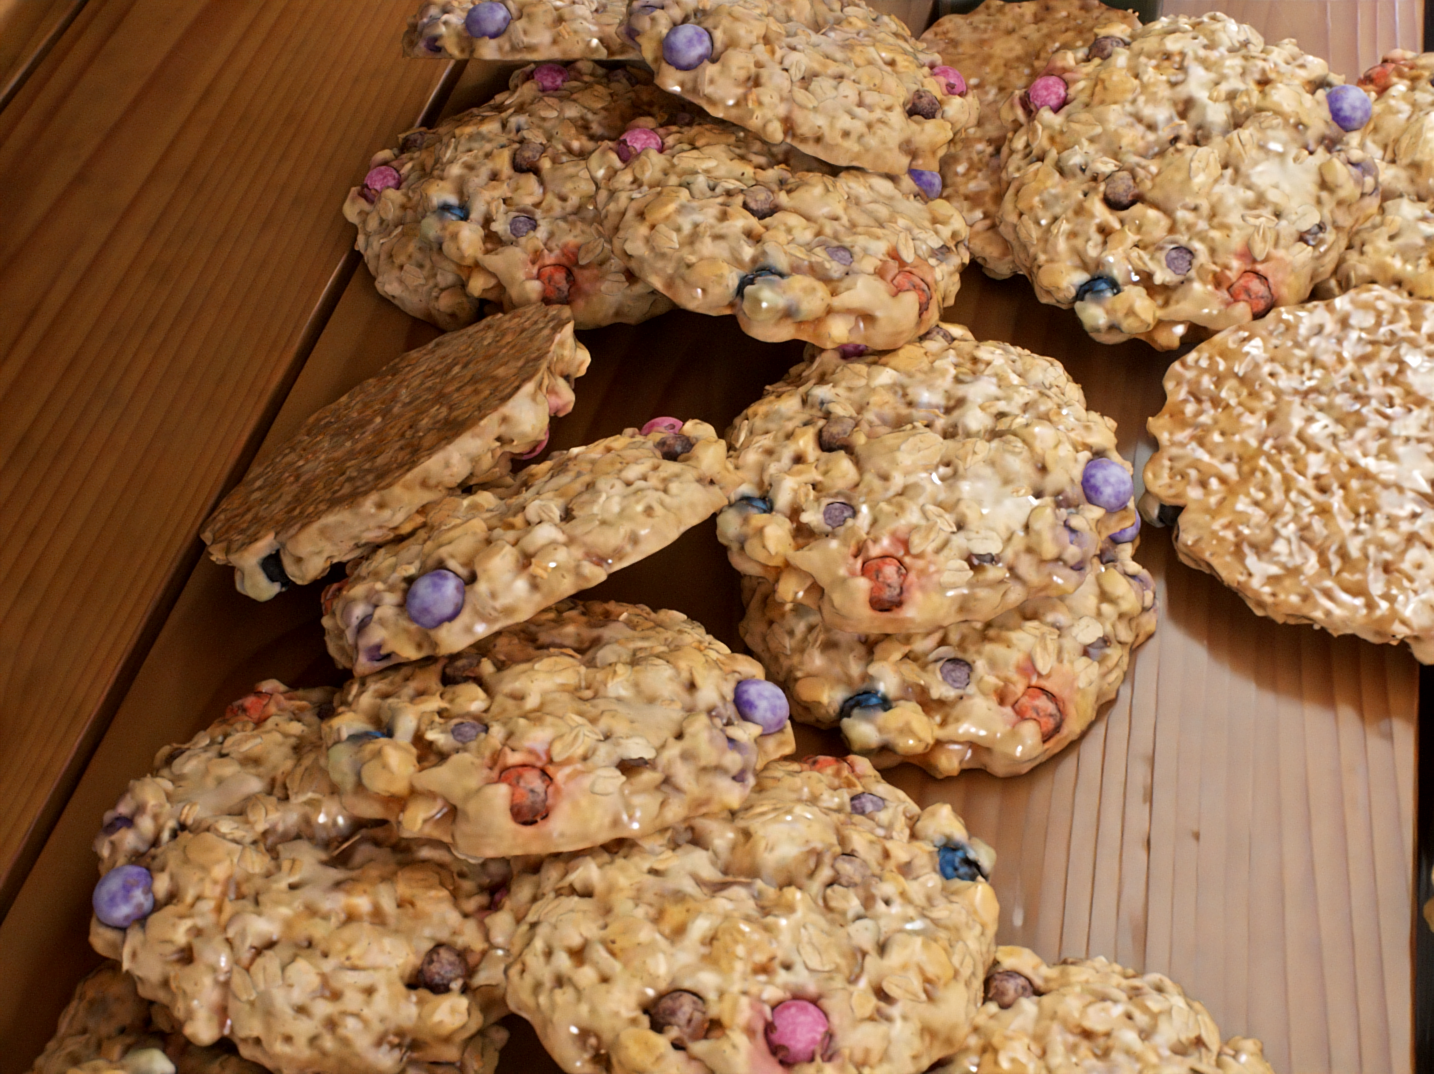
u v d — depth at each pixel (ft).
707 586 1.113
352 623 0.954
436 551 0.941
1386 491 1.036
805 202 1.122
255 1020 0.851
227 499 1.141
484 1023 0.889
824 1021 0.795
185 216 1.399
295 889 0.890
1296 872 0.951
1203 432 1.091
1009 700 0.993
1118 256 1.155
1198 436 1.089
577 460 0.995
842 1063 0.786
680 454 0.989
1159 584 1.081
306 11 1.566
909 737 0.986
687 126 1.189
